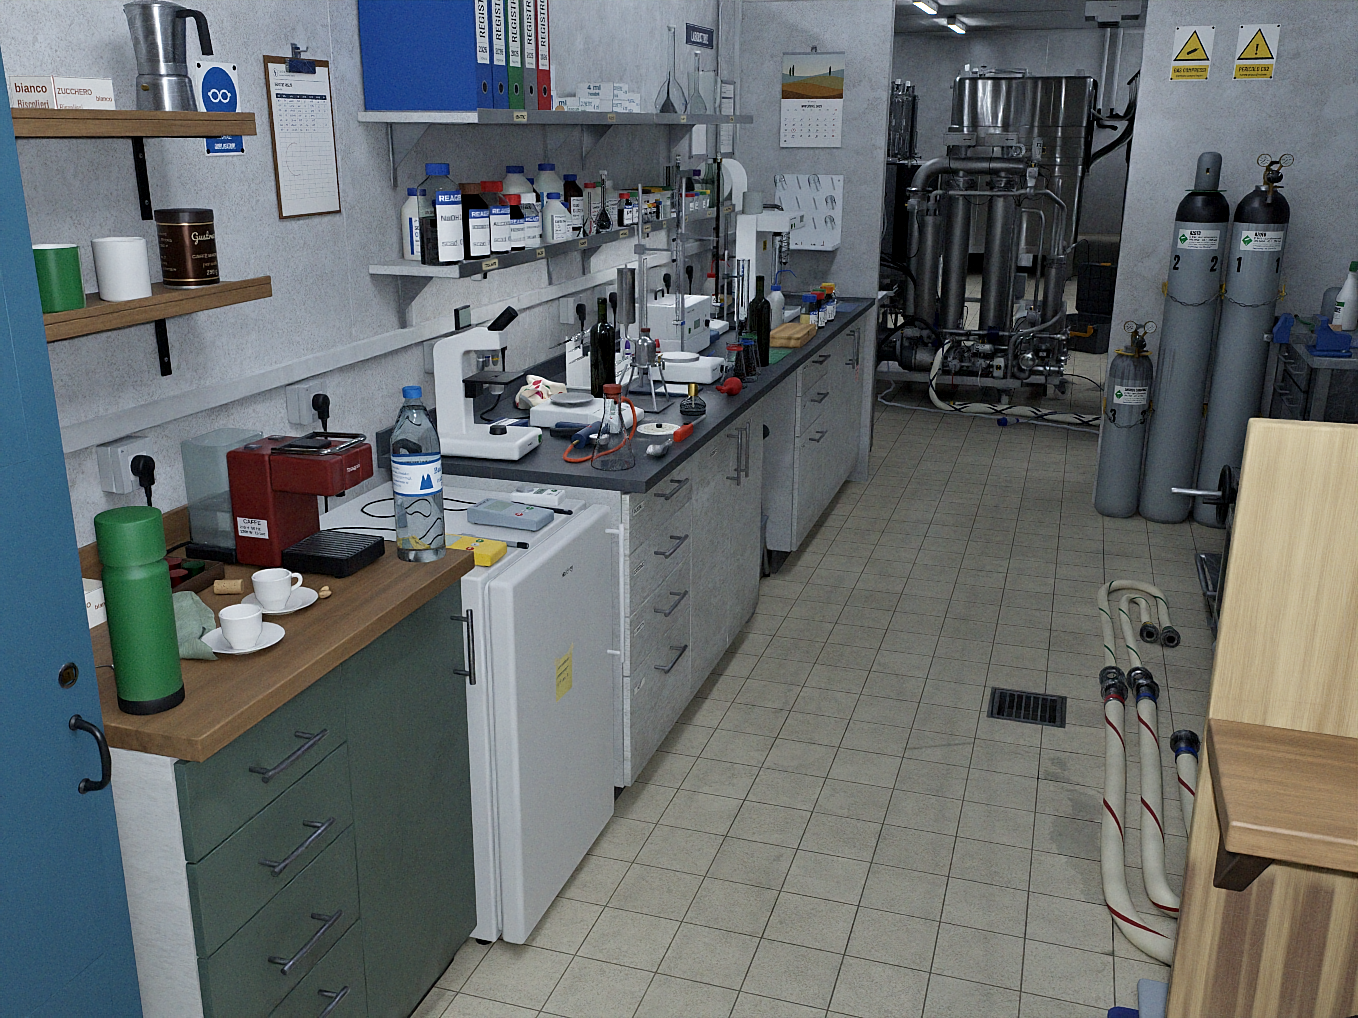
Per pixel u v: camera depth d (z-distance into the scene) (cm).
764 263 517.2
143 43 205.0
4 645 146.2
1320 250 522.7
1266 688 121.9
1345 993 128.2
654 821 313.6
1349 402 457.8
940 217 763.2
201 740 161.4
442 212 287.3
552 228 344.9
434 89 277.3
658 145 481.3
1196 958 132.1
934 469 633.7
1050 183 1365.2
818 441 482.0
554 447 313.6
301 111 261.9
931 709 374.2
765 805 321.2
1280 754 117.0
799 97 568.6
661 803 321.9
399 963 225.9
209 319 241.7
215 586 208.7
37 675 151.3
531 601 246.1
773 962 261.5
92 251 201.0
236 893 176.9
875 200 571.9
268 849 183.3
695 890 285.7
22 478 146.3
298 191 263.3
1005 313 831.6
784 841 305.2
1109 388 546.2
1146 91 525.8
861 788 329.6
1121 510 554.5
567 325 411.8
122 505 224.2
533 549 255.3
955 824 313.1
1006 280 779.6
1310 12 500.5
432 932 237.4
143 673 165.5
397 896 222.6
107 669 181.3
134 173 219.5
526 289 378.5
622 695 302.5
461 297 339.1
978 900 282.8
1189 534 535.1
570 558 263.8
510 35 287.2
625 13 435.3
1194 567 495.4
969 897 283.8
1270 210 501.5
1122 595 465.6
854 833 308.8
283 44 255.8
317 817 195.0
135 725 164.6
